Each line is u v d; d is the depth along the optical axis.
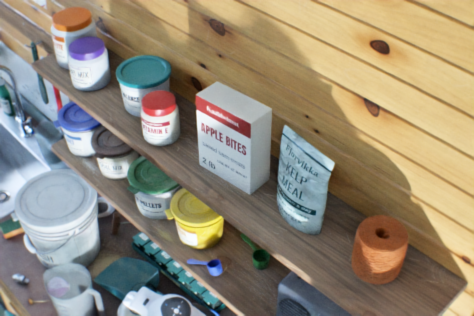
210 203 1.541
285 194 1.437
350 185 1.498
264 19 1.451
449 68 1.135
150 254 2.311
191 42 1.711
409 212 1.389
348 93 1.362
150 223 1.959
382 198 1.435
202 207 1.837
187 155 1.669
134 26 1.895
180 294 2.179
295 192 1.408
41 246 2.151
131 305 1.558
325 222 1.486
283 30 1.421
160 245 1.901
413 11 1.135
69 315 2.102
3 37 2.818
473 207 1.242
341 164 1.488
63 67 1.980
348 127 1.411
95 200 2.155
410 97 1.237
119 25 1.960
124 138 1.736
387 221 1.337
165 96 1.665
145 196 1.902
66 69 1.987
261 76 1.557
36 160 2.752
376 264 1.302
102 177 2.118
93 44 1.852
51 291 2.117
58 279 2.153
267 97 1.578
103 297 2.164
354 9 1.238
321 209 1.395
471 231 1.278
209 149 1.575
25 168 2.926
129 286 2.199
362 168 1.439
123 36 1.973
